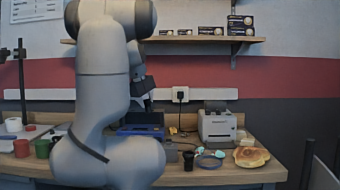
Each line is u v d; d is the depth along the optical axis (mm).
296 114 1351
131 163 470
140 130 1098
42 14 1276
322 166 760
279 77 1323
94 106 438
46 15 1277
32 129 1166
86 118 443
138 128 1125
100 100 437
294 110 1348
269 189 818
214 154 907
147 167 479
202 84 1331
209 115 1095
